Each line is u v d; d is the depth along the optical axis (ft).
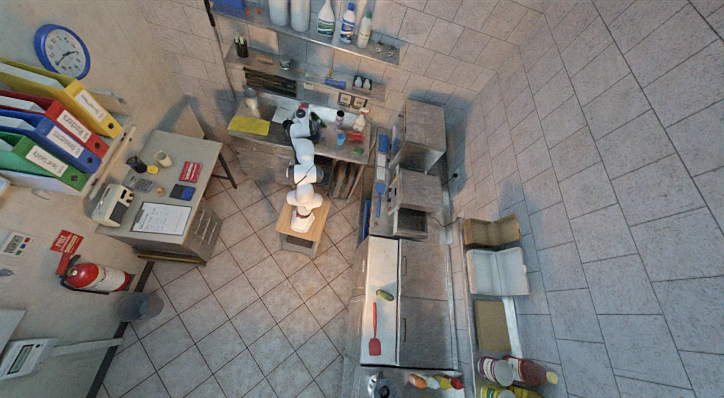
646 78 3.135
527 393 3.597
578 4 4.260
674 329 2.536
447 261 6.618
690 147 2.649
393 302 5.987
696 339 2.386
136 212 5.663
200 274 7.756
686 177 2.640
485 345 4.061
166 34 5.954
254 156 7.616
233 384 6.912
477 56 5.873
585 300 3.373
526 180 4.694
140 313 7.004
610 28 3.671
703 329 2.356
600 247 3.308
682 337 2.475
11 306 4.041
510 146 5.258
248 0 5.170
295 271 8.491
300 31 5.174
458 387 5.115
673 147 2.780
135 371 6.521
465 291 4.453
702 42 2.698
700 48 2.705
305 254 8.426
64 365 5.183
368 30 5.134
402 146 6.466
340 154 7.302
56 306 4.790
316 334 7.901
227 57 5.764
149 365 6.634
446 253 6.709
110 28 4.888
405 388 5.330
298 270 8.532
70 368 5.339
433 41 5.637
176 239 5.649
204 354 7.011
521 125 5.056
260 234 8.684
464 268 4.615
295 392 7.186
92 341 5.745
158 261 7.089
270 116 7.214
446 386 5.064
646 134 3.036
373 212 6.817
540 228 4.229
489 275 4.542
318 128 7.475
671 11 3.006
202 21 5.620
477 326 4.198
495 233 4.736
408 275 6.201
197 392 6.661
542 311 3.941
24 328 4.293
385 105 7.412
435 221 7.208
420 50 5.845
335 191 9.203
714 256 2.367
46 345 4.519
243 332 7.442
